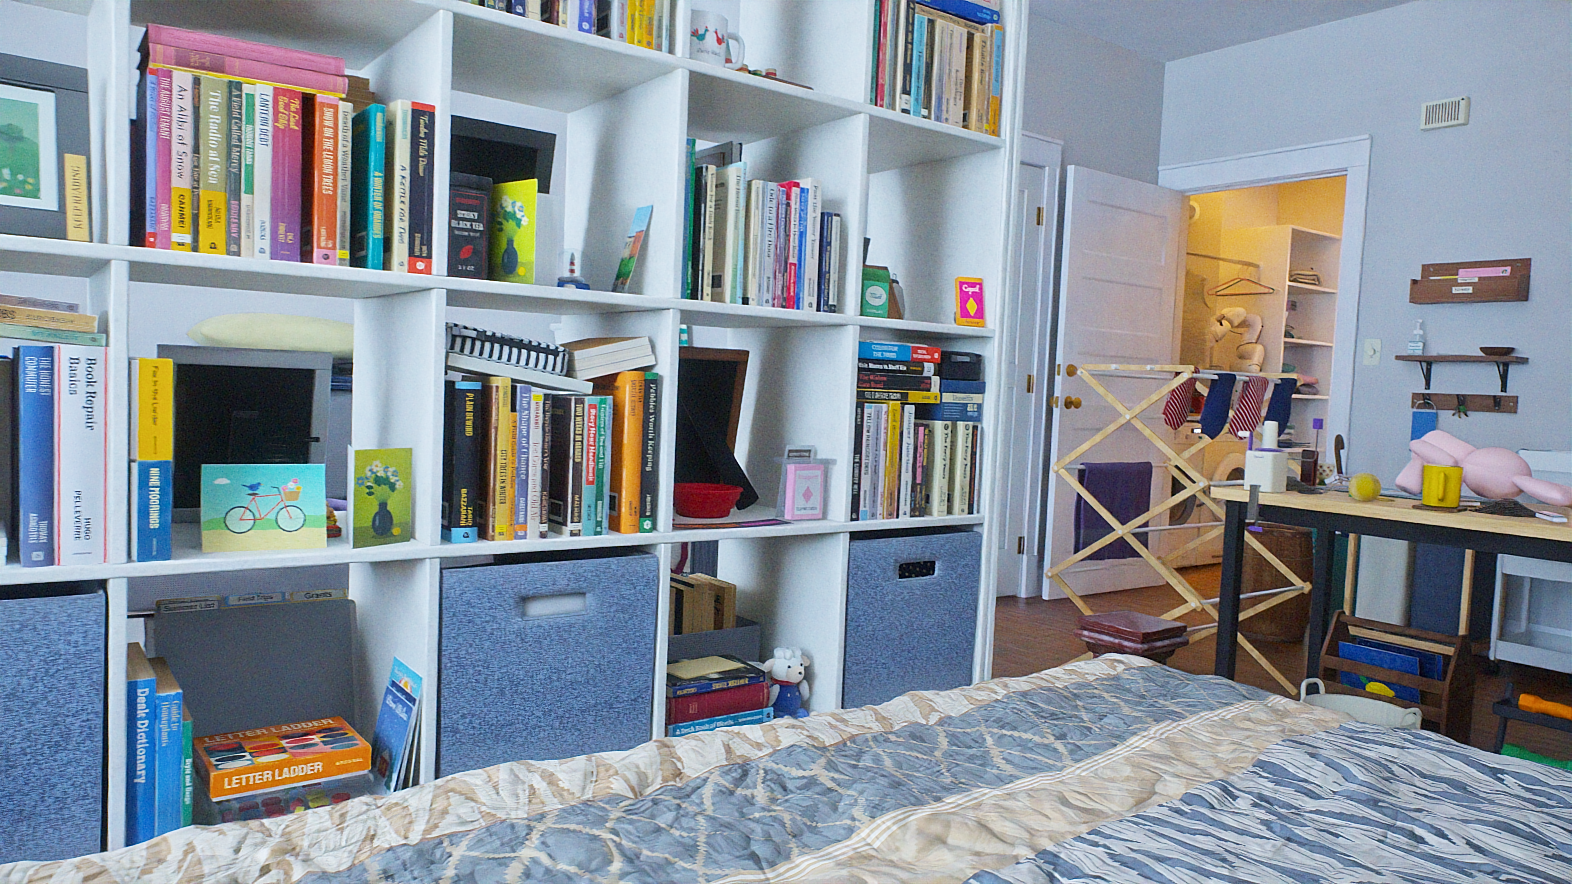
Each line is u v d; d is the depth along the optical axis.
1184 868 0.769
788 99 1.702
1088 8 4.741
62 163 1.169
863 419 1.825
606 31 1.518
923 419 1.985
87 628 1.170
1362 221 4.650
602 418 1.529
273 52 1.244
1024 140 4.845
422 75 1.401
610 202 1.729
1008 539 5.019
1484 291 4.202
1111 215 5.069
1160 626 1.479
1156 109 5.441
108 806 1.204
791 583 1.921
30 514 1.136
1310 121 4.857
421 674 1.409
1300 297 6.995
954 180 2.077
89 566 1.164
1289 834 0.849
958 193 2.069
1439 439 2.788
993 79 1.950
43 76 1.172
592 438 1.522
